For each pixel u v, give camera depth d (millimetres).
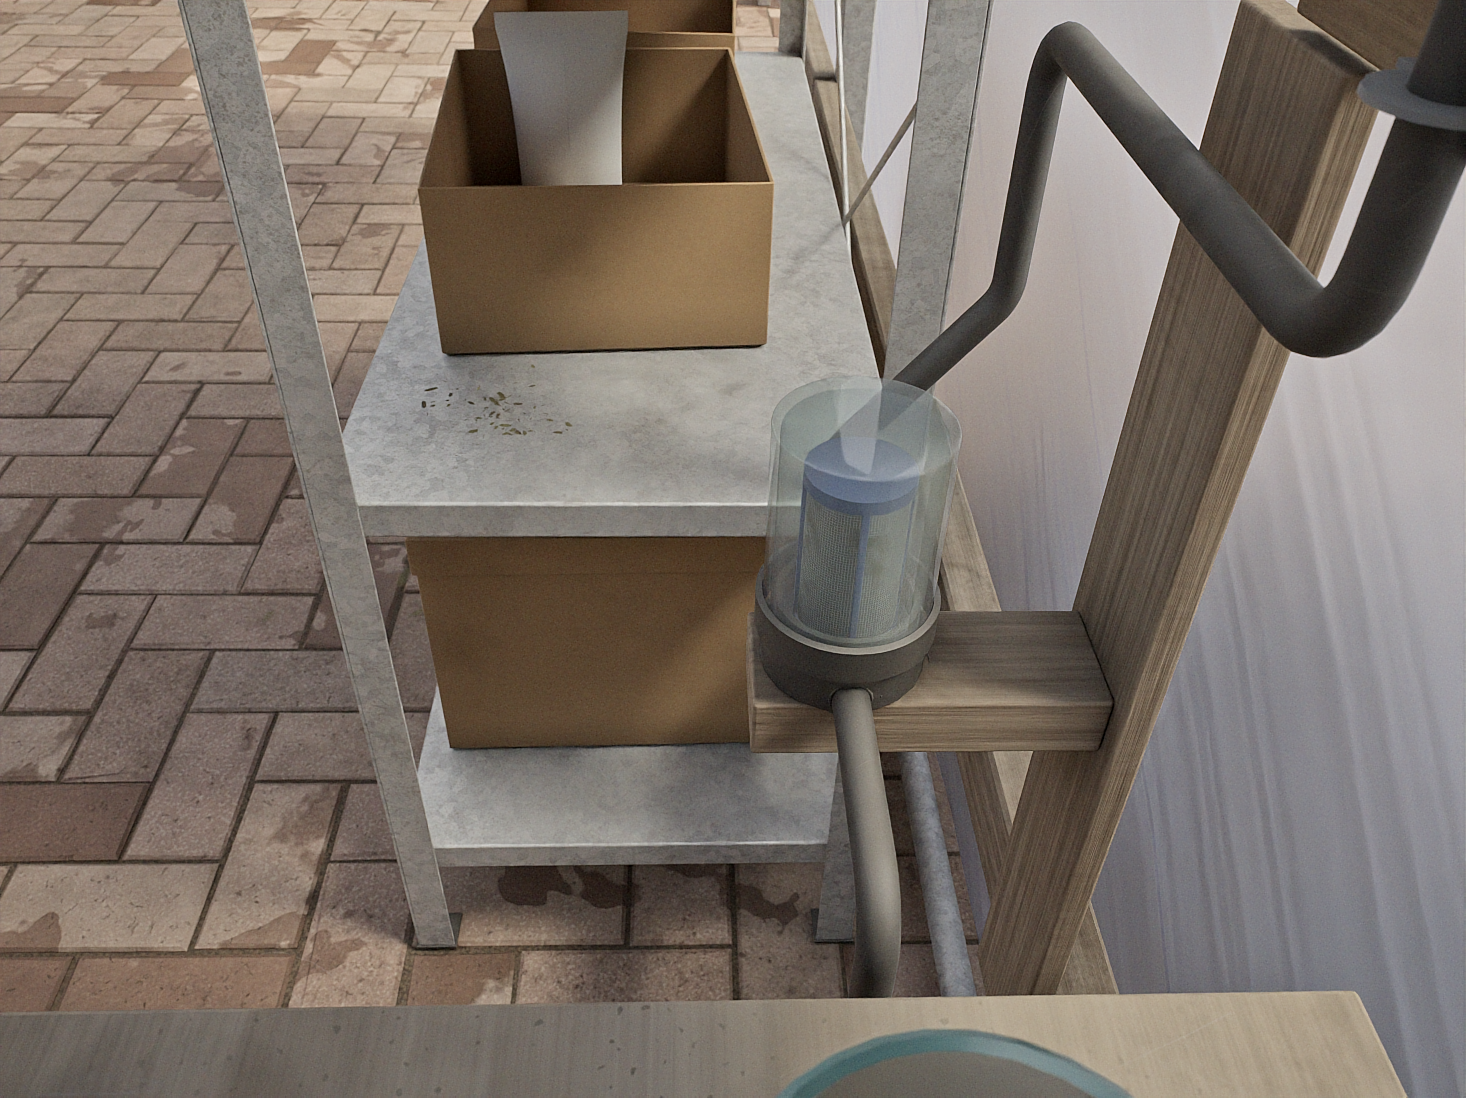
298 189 2676
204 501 1771
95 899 1231
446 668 1116
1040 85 488
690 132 1265
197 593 1610
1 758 1374
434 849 1102
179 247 2431
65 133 2904
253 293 737
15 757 1376
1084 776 543
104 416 1941
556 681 1134
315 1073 279
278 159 685
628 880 1270
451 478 873
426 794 1147
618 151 1232
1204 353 416
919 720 505
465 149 1218
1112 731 507
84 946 1189
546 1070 281
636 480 877
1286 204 359
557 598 1068
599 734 1185
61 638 1532
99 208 2570
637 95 1235
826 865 1131
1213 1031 293
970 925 1234
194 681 1480
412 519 857
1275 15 372
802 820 1134
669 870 1278
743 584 1068
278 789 1351
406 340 1030
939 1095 199
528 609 1074
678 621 1093
